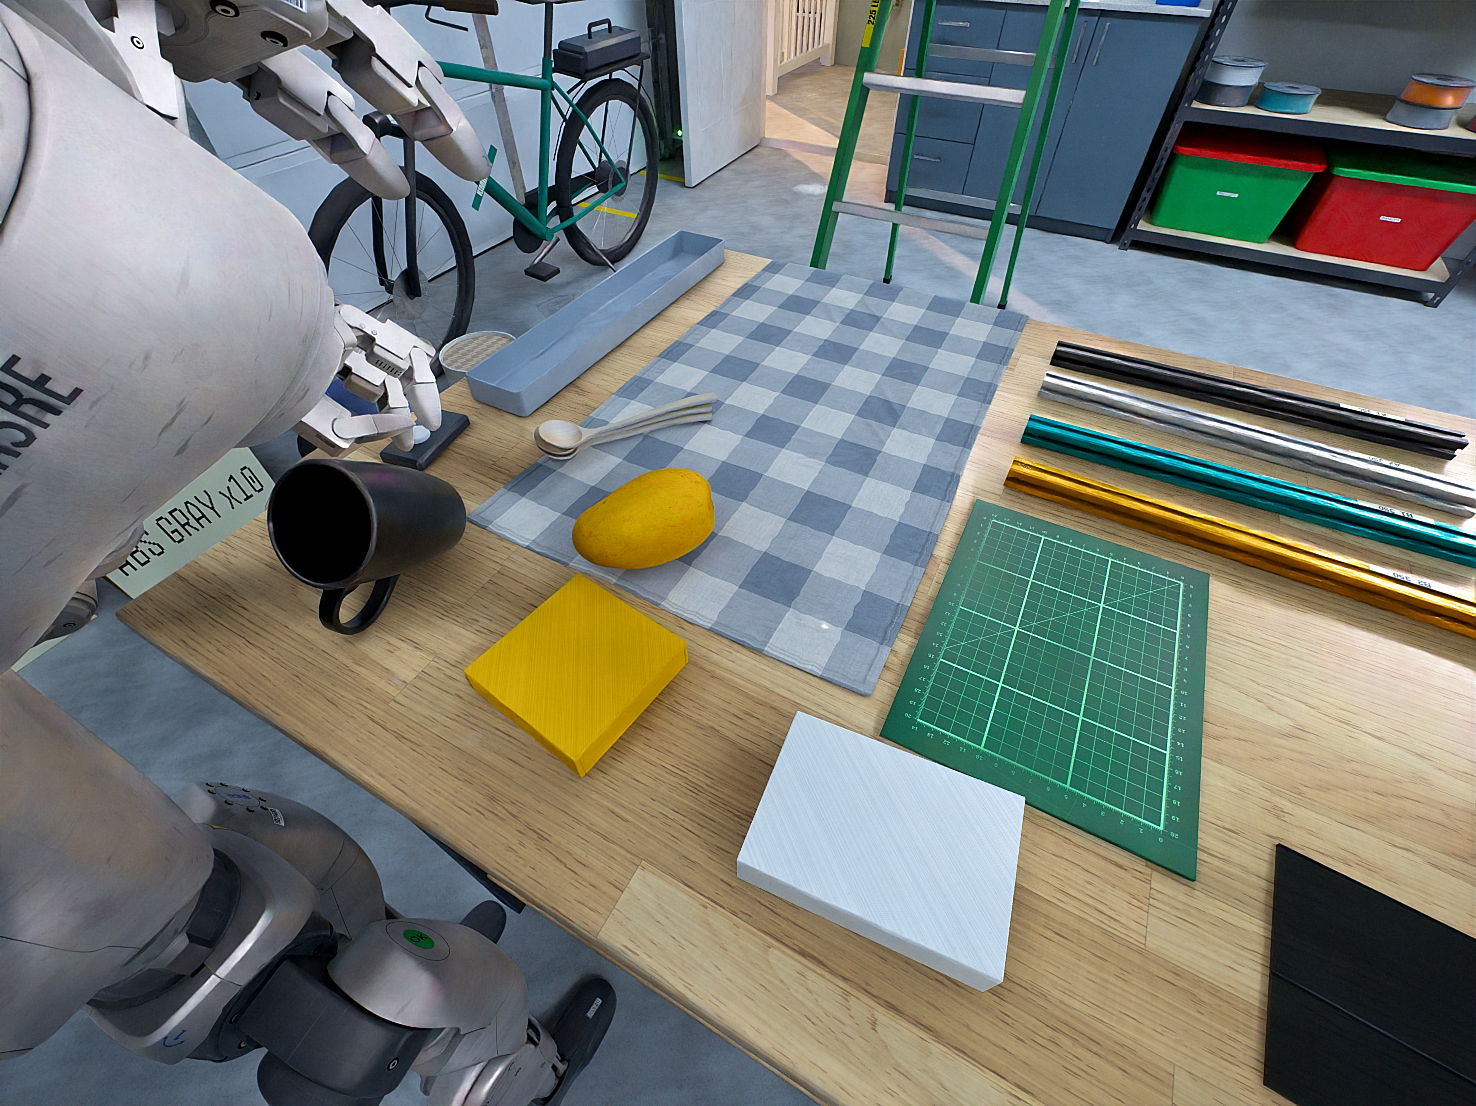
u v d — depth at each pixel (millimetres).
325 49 269
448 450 579
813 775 344
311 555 419
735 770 377
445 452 577
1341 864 342
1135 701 403
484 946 563
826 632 442
